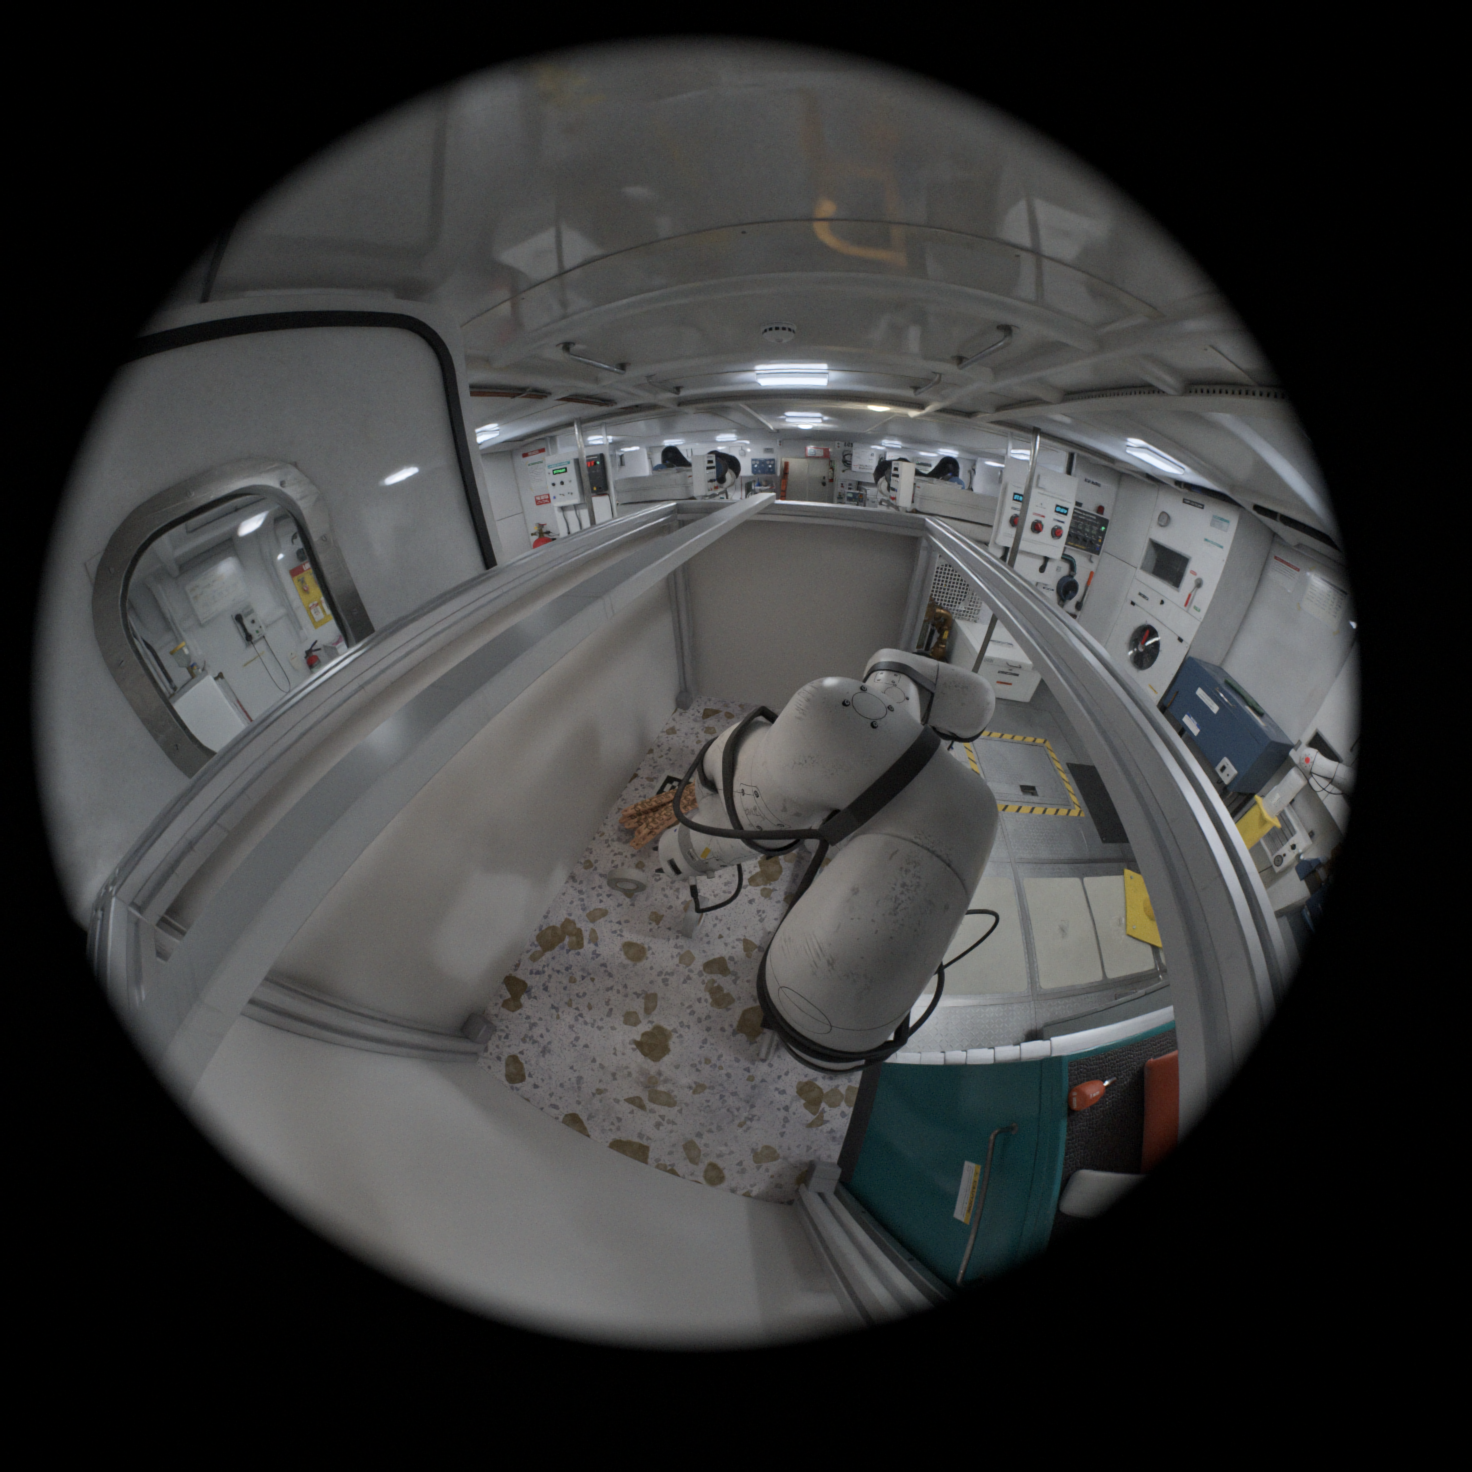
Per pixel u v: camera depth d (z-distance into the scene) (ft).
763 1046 1.158
